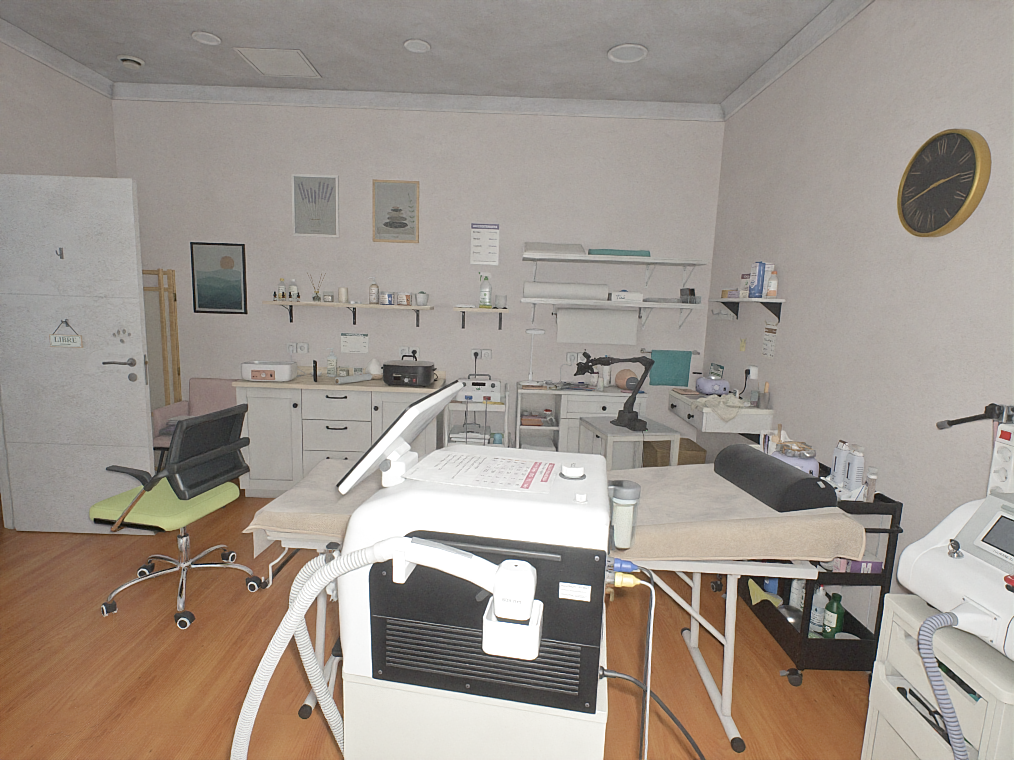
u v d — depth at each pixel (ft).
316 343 13.452
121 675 6.679
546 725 3.162
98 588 8.593
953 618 3.585
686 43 9.609
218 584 8.835
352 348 13.461
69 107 11.404
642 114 12.584
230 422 8.541
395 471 3.484
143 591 8.553
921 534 6.409
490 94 12.296
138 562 9.455
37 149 10.664
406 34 9.641
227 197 12.936
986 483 5.583
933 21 6.498
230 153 12.787
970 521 4.135
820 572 6.680
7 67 9.967
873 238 7.421
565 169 12.826
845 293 7.986
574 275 13.193
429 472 3.401
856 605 7.507
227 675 6.744
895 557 6.810
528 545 2.899
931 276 6.393
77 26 9.774
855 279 7.770
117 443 10.187
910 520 6.586
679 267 13.159
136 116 12.668
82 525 10.431
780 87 10.115
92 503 10.365
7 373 9.993
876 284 7.330
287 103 12.577
